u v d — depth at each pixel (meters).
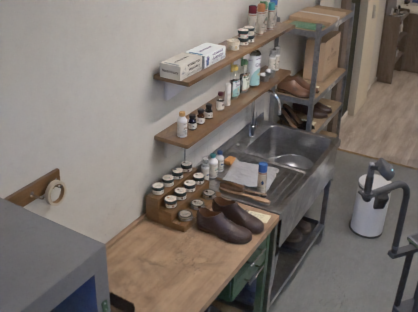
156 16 2.555
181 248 2.606
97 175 2.428
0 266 1.494
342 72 4.495
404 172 5.131
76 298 1.788
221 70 3.269
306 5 4.340
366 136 5.862
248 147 3.634
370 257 3.939
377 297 3.538
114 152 2.504
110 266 2.467
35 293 1.400
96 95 2.300
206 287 2.352
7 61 1.834
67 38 2.069
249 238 2.642
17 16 1.828
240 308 3.454
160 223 2.791
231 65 3.149
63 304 1.844
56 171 2.154
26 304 1.360
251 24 3.260
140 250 2.584
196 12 2.866
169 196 2.786
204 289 2.340
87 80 2.228
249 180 3.212
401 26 7.649
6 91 1.860
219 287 2.356
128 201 2.696
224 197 3.047
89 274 1.571
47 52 1.993
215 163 3.193
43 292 1.405
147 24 2.507
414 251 2.594
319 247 4.056
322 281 3.698
